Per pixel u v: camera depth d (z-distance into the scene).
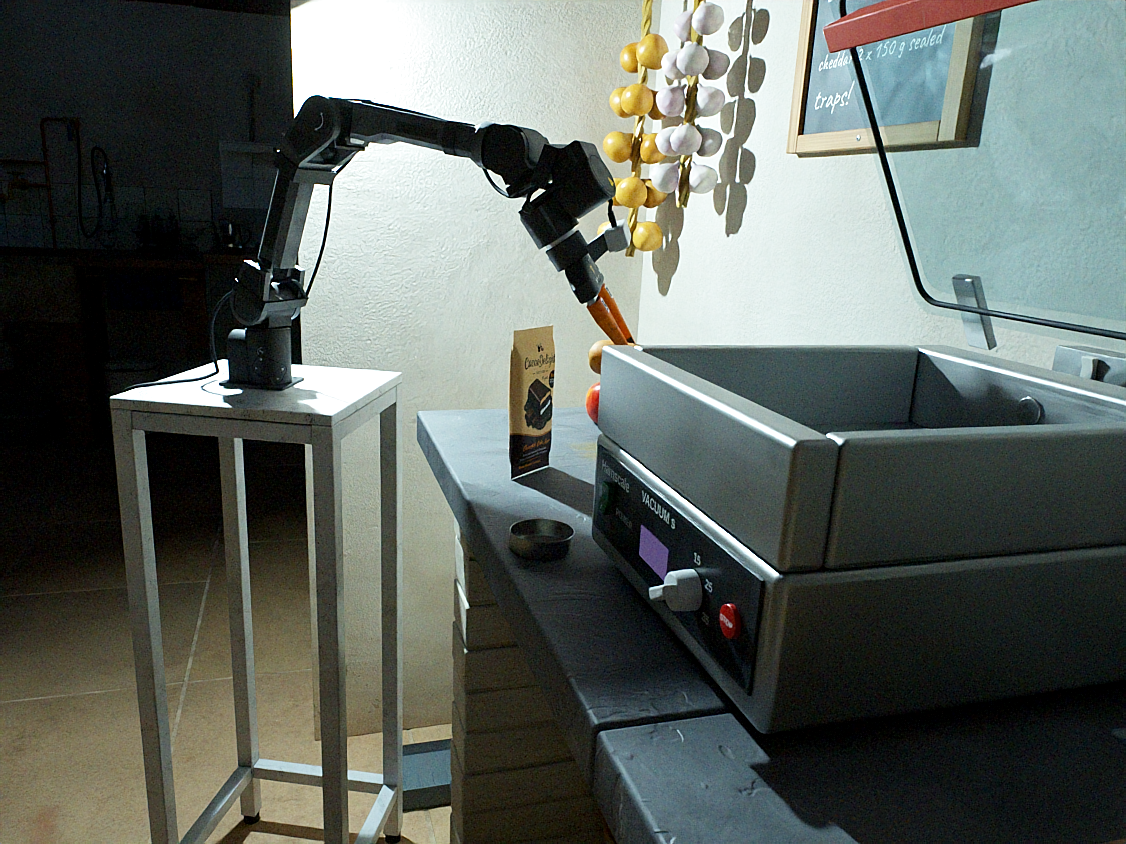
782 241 1.314
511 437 1.003
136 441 1.180
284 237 1.191
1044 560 0.537
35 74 3.927
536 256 1.774
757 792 0.485
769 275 1.353
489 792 1.393
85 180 4.096
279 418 1.134
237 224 3.872
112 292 3.706
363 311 1.704
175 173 4.197
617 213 1.799
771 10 1.323
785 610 0.488
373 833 1.472
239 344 1.253
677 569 0.607
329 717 1.245
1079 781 0.508
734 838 0.448
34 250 4.059
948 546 0.510
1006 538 0.522
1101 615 0.565
